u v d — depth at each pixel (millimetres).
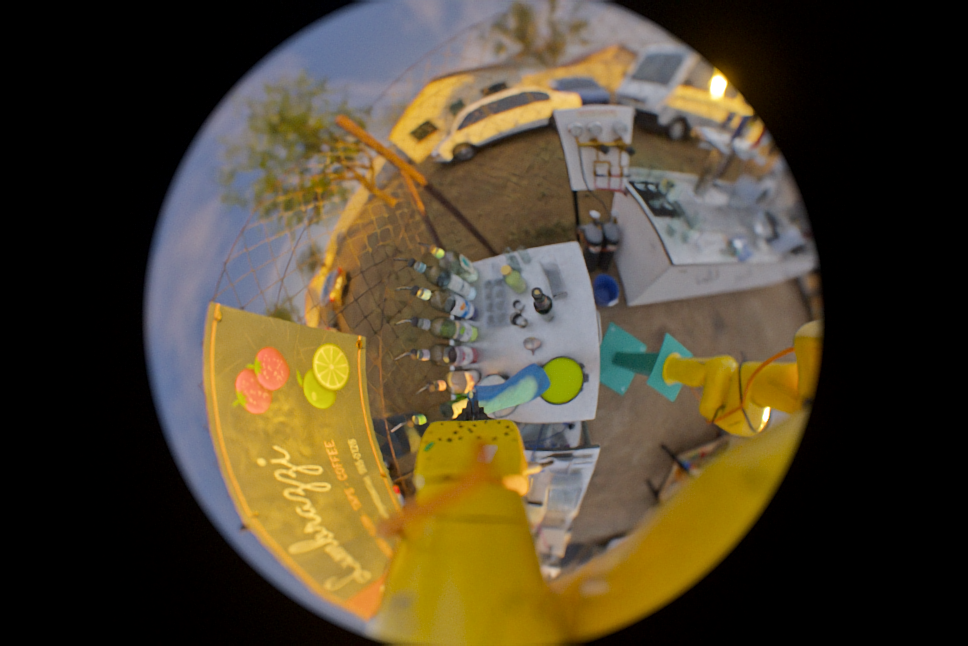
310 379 203
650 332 873
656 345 813
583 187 543
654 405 681
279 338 141
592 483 712
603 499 532
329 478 117
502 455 96
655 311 862
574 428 908
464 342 700
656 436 542
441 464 83
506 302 646
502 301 654
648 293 641
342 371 305
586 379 400
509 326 623
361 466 228
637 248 587
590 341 474
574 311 520
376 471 264
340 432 227
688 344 571
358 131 198
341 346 321
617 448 752
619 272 1006
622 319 1053
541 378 418
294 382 155
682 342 624
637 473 480
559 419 463
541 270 601
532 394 381
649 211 335
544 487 392
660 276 419
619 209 616
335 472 144
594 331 473
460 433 133
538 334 568
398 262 2613
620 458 684
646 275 564
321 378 236
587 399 434
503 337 626
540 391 422
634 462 568
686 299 628
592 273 1249
